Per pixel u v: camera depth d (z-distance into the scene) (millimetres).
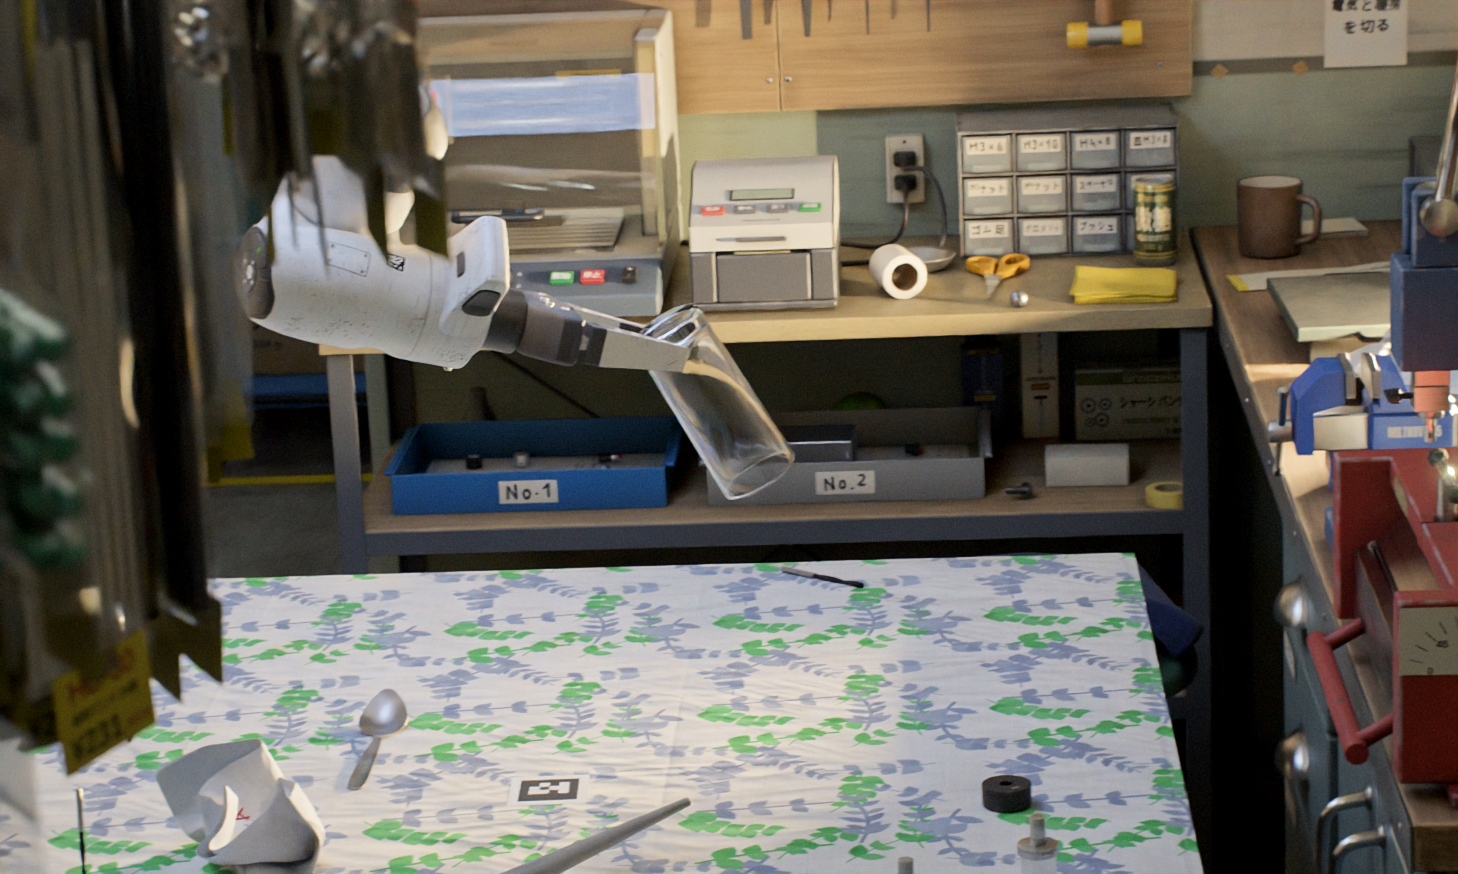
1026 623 3267
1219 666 4582
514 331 2681
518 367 4524
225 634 3351
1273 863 4623
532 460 4399
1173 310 4001
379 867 2759
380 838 2819
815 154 4435
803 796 2863
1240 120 4391
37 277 1058
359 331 2626
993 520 4091
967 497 4155
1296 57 4366
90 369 1084
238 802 2799
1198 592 4099
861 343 4496
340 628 3352
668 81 4282
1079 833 2758
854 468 4154
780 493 4168
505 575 3491
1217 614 4564
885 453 4352
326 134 1221
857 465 4153
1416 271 2930
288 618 3390
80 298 1080
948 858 2720
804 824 2803
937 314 4022
